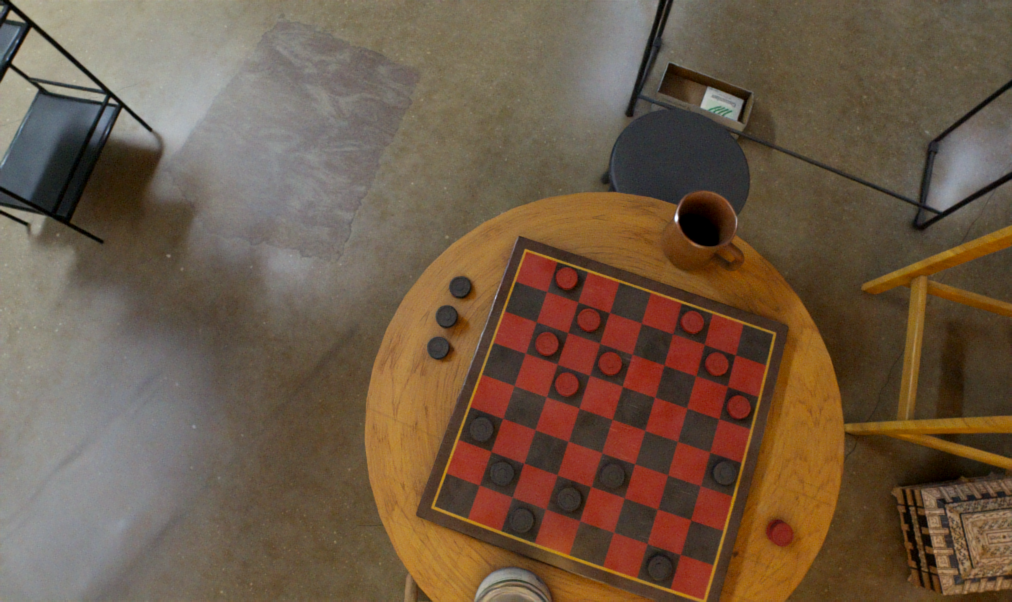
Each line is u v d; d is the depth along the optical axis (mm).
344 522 1410
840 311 1532
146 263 1600
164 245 1614
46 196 1490
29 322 1558
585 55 1756
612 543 709
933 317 1523
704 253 748
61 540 1400
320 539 1400
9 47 1223
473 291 814
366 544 1396
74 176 1504
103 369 1519
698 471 730
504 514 721
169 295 1573
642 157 1165
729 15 1795
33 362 1527
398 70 1752
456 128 1693
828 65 1742
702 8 1803
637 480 729
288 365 1517
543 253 810
